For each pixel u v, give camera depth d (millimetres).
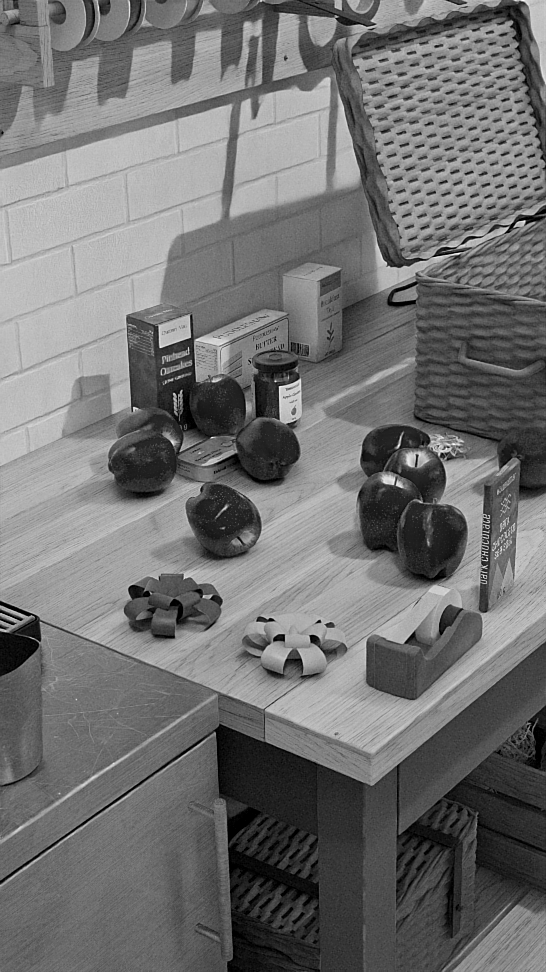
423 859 2131
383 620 1784
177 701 1570
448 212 2342
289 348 2528
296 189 2570
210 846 1641
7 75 1940
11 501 2084
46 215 2149
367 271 2786
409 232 2276
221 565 1910
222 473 2135
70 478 2144
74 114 2117
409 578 1870
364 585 1857
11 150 2045
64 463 2189
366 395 2386
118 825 1508
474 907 2338
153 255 2337
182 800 1581
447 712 1660
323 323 2497
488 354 2184
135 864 1545
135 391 2254
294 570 1895
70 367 2256
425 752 1709
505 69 2462
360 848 1656
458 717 1751
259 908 2051
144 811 1536
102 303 2276
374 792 1641
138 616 1805
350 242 2724
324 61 2514
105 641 1757
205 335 2374
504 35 2465
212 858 1649
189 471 2127
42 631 1699
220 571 1897
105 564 1920
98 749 1499
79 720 1544
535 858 2348
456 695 1667
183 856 1606
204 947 1677
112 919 1537
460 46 2381
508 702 1843
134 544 1965
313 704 1633
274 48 2410
